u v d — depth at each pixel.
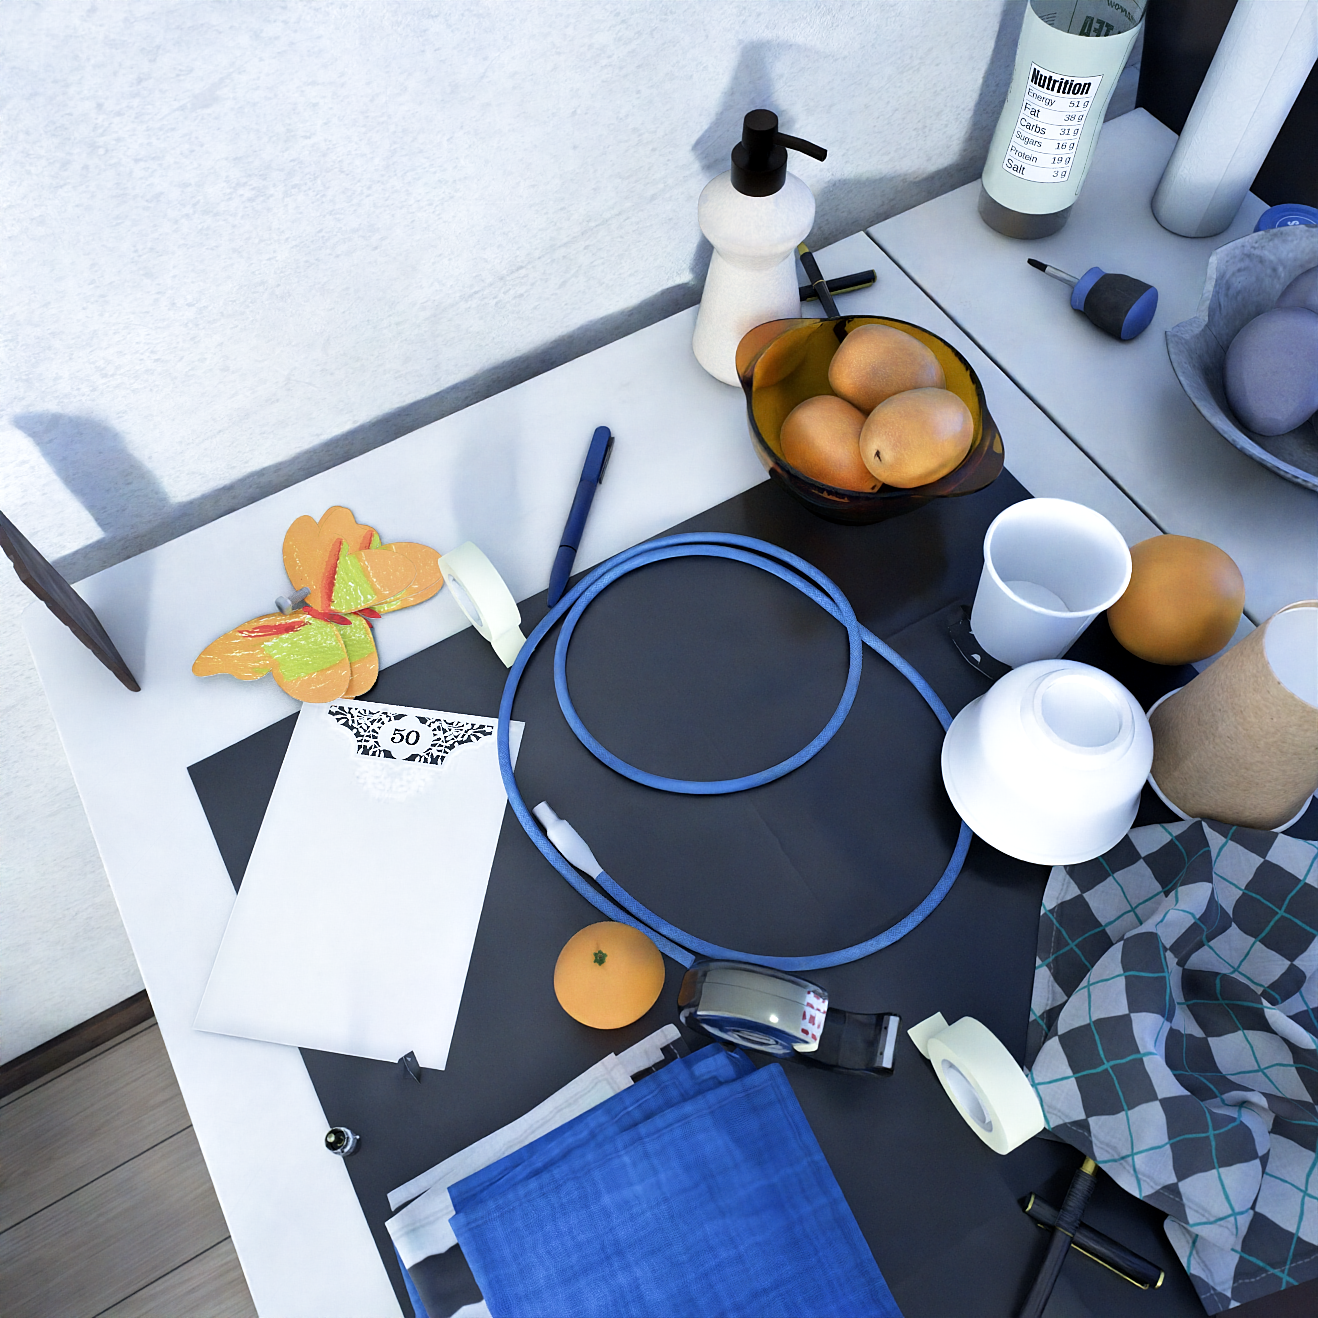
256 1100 0.527
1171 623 0.570
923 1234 0.489
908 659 0.626
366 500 0.696
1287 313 0.627
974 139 0.842
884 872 0.569
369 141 0.590
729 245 0.627
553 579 0.649
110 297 0.583
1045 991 0.536
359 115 0.576
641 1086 0.511
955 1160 0.502
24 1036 1.172
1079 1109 0.497
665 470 0.700
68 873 0.978
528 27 0.587
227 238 0.591
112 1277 1.145
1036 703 0.509
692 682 0.625
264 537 0.685
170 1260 1.151
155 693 0.635
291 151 0.572
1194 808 0.569
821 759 0.599
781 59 0.689
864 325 0.647
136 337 0.609
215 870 0.582
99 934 1.088
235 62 0.524
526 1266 0.473
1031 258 0.780
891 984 0.541
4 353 0.577
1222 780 0.543
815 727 0.607
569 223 0.703
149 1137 1.210
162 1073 1.242
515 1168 0.496
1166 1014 0.491
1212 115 0.715
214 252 0.594
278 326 0.651
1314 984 0.534
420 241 0.656
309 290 0.642
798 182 0.636
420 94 0.584
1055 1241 0.471
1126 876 0.558
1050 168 0.732
